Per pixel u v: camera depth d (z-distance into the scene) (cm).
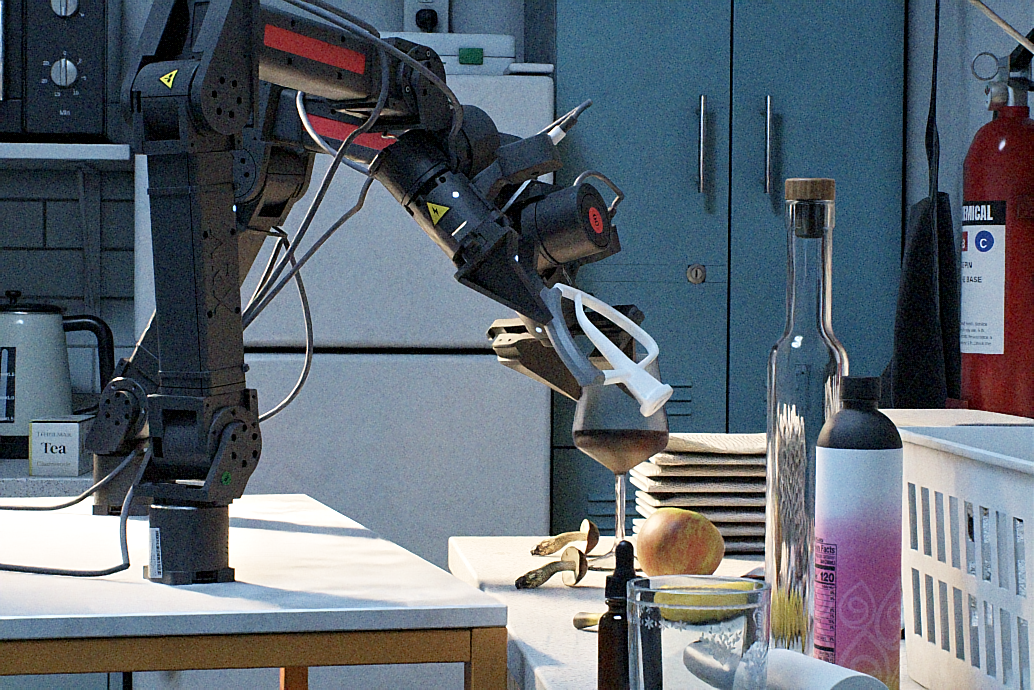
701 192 346.2
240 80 187.4
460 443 328.4
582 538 240.5
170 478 192.4
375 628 175.3
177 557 187.0
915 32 350.5
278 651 173.8
